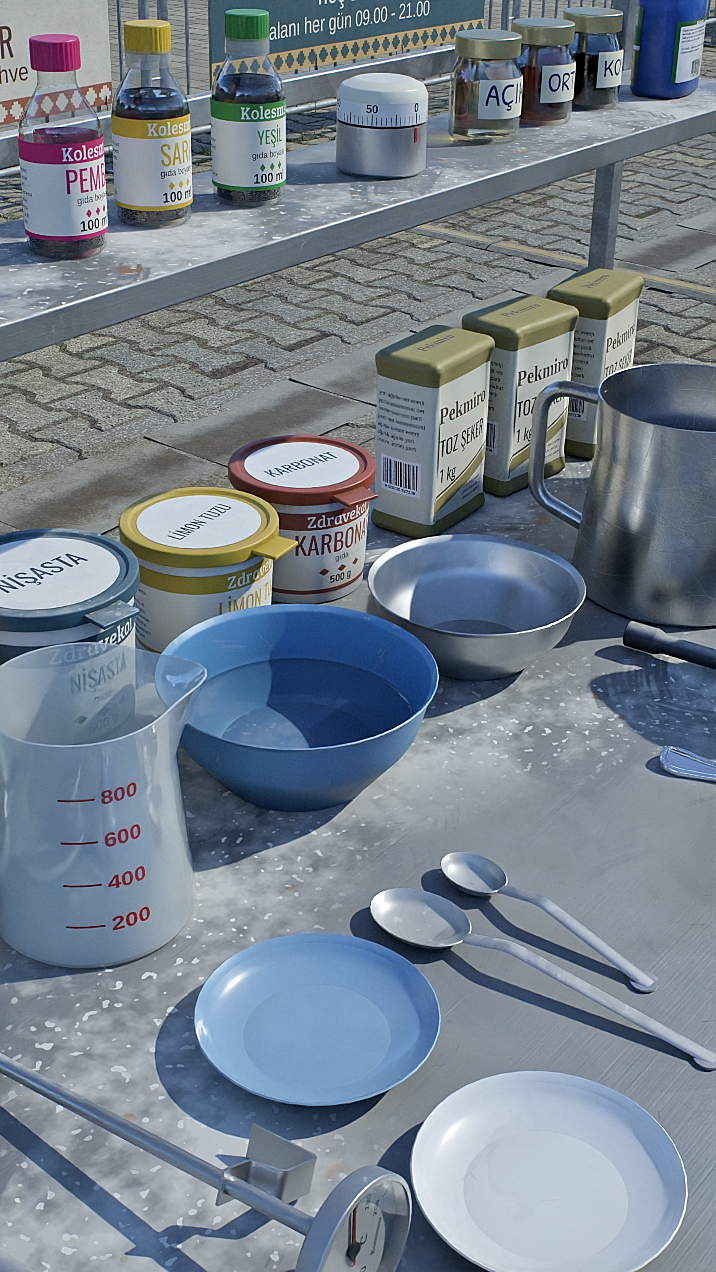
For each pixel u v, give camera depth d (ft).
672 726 3.354
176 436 11.616
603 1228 2.186
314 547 3.715
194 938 2.725
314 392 12.484
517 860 2.936
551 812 3.072
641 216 17.568
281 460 3.799
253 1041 2.495
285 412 12.097
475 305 14.509
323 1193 2.244
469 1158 2.291
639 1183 2.246
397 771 3.186
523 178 3.637
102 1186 2.246
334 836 2.991
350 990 2.604
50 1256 2.137
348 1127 2.354
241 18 3.066
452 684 3.489
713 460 3.549
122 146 3.004
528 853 2.956
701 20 4.357
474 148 3.769
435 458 3.998
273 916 2.781
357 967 2.628
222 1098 2.400
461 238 16.380
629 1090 2.431
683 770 3.186
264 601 3.521
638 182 18.973
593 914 2.803
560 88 3.974
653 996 2.618
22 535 3.289
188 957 2.682
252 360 13.107
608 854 2.958
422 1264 2.140
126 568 3.172
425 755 3.239
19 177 18.553
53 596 3.061
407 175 3.477
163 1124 2.352
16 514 10.392
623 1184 2.255
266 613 3.302
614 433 3.650
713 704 3.436
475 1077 2.450
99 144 2.818
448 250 16.111
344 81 3.456
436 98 23.389
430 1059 2.482
